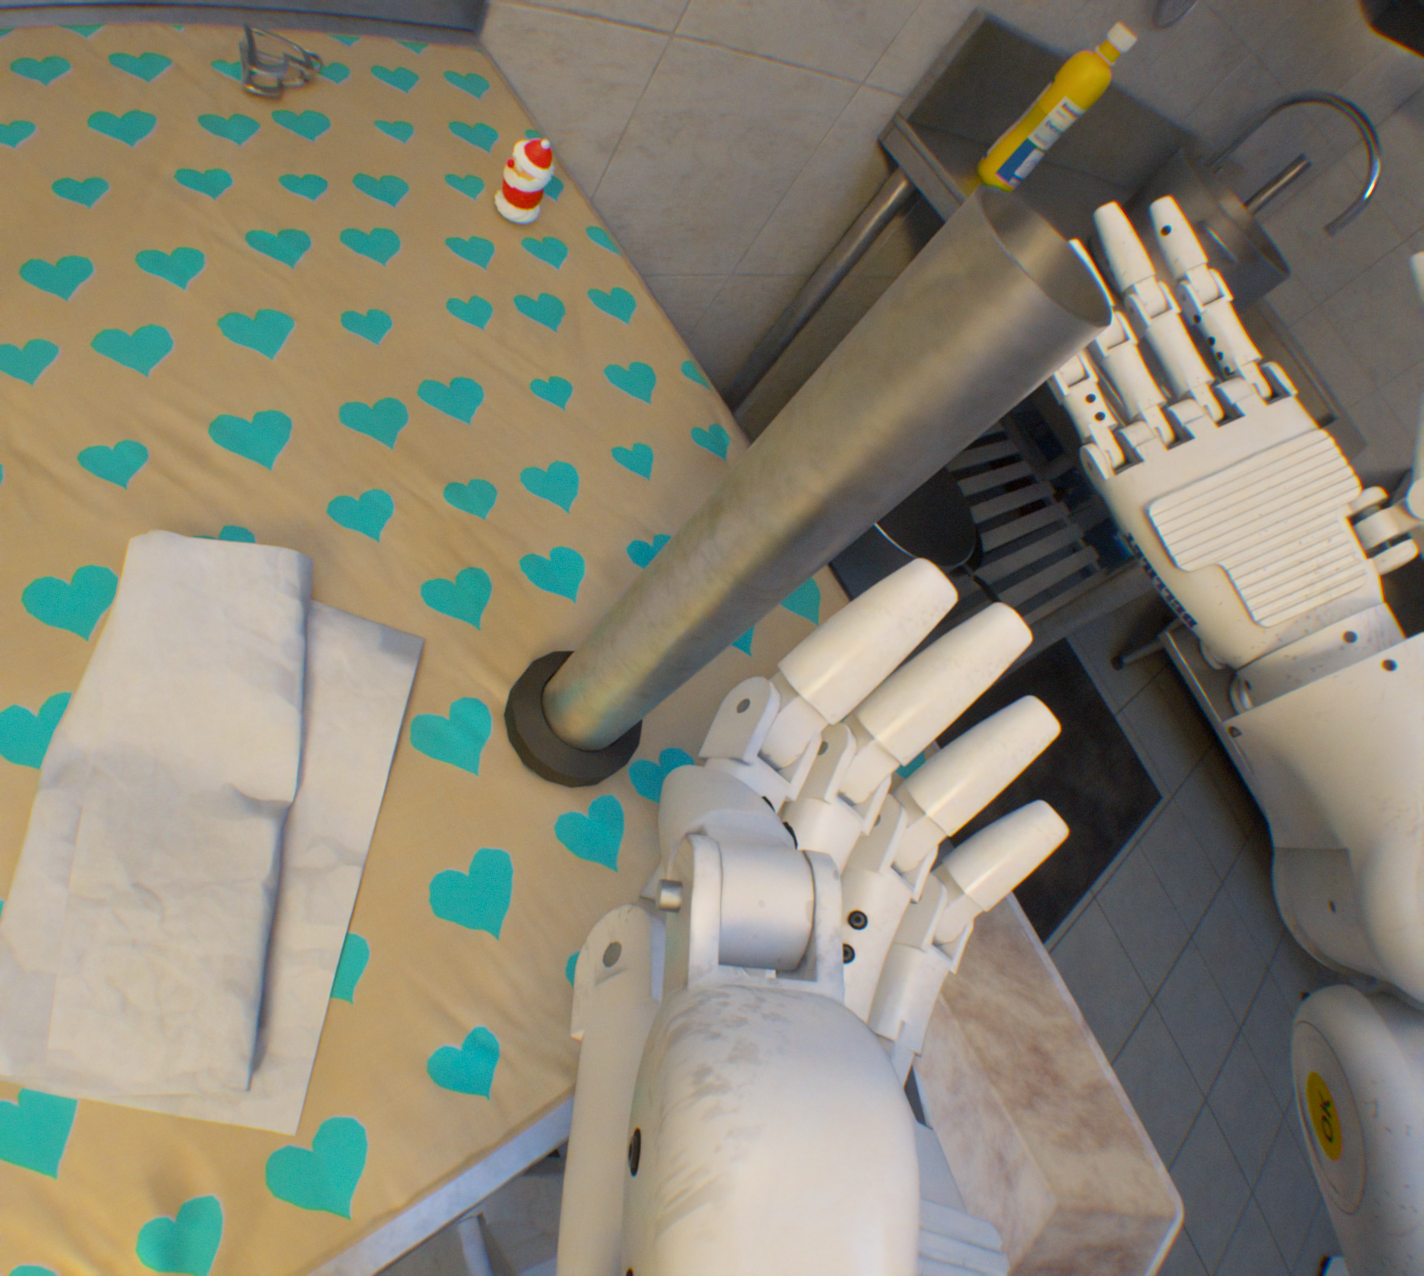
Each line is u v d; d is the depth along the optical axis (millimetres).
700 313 1137
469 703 336
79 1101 219
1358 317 1954
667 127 775
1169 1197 981
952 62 847
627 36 649
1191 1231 1584
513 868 316
